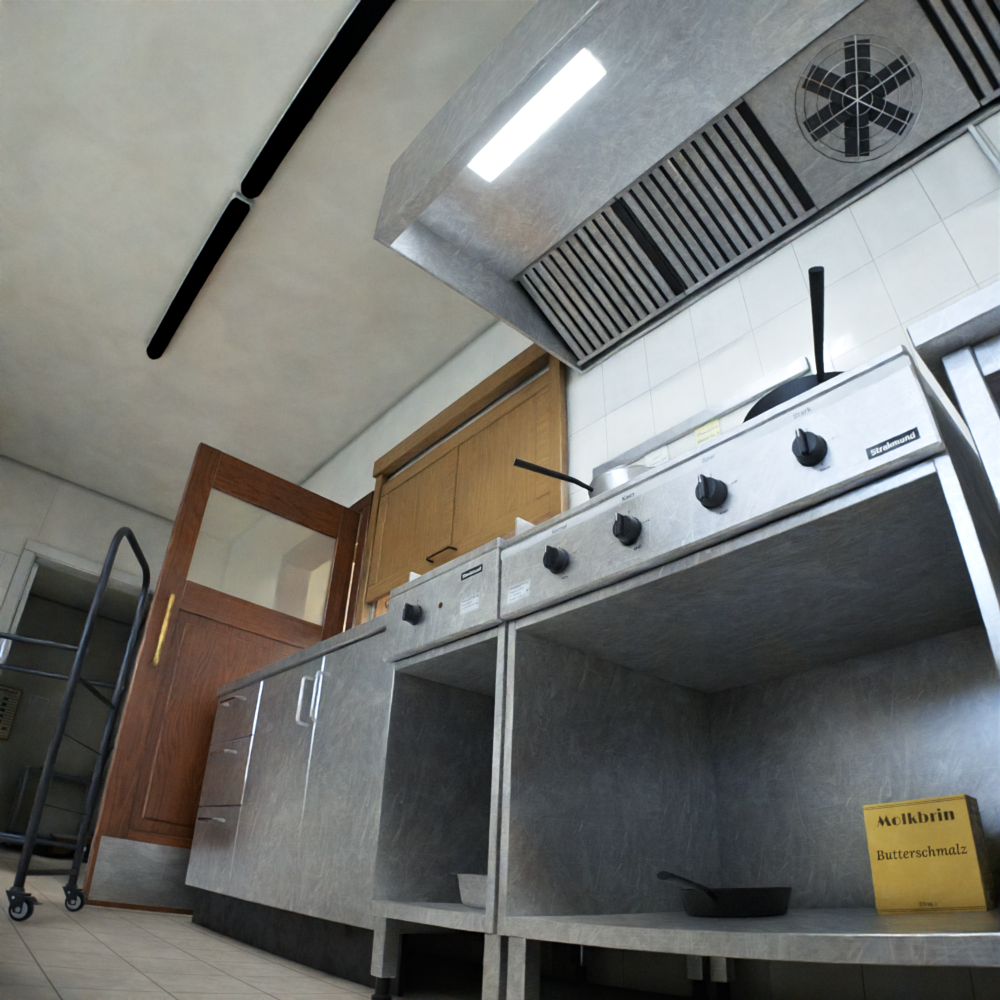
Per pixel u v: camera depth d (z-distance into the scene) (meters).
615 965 1.525
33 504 4.584
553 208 2.141
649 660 1.390
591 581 1.113
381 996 1.192
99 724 7.066
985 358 0.755
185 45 2.112
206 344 3.485
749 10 1.543
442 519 2.912
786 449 0.903
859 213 1.775
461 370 3.383
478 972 1.688
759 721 1.471
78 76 2.192
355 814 1.553
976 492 0.806
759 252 2.020
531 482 2.508
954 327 0.753
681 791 1.407
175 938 1.736
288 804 1.835
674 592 1.080
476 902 1.236
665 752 1.419
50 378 3.756
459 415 3.086
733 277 2.093
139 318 3.318
